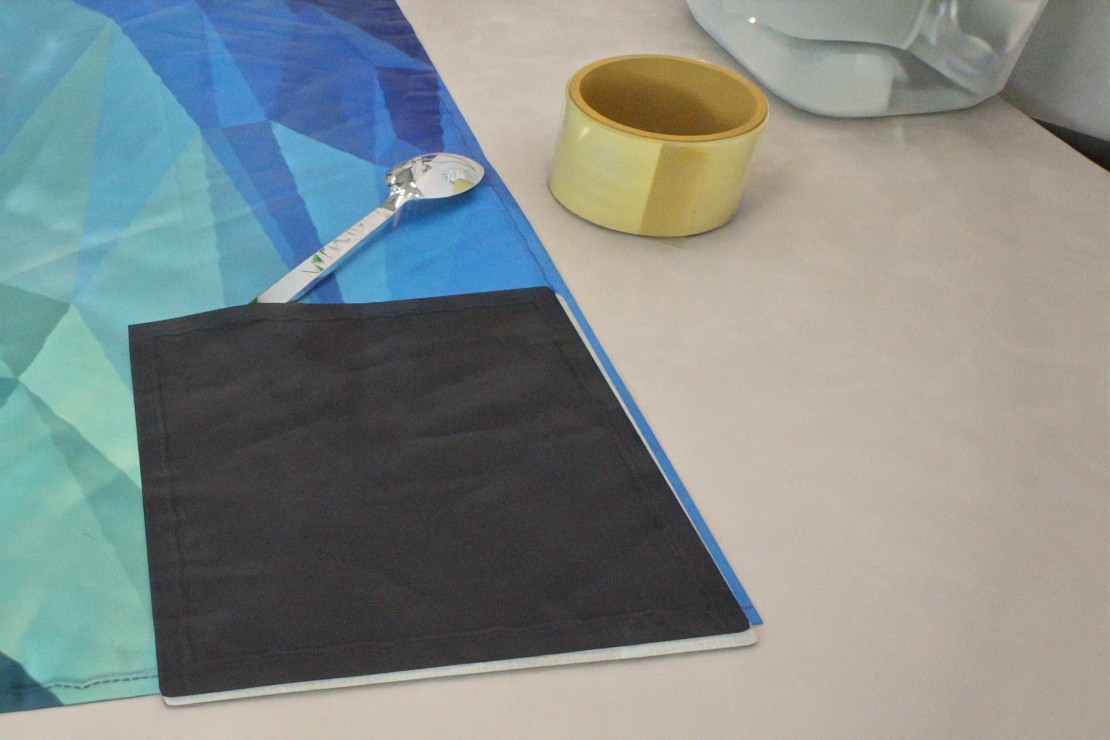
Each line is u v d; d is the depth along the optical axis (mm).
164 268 499
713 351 447
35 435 418
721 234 509
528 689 332
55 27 696
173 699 329
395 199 516
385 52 659
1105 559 363
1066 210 518
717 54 648
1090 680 330
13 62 660
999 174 543
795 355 444
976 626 345
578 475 393
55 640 347
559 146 524
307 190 546
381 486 391
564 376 433
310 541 372
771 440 409
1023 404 420
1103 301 466
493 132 586
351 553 368
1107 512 379
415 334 455
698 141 477
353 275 491
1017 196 528
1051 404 419
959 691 328
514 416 417
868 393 427
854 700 326
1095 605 350
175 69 648
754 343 451
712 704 327
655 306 470
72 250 511
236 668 335
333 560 366
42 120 606
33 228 526
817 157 559
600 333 458
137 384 435
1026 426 411
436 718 325
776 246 501
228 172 561
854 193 533
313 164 565
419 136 583
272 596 355
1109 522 375
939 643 341
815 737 318
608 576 359
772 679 333
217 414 421
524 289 477
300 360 443
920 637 342
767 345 449
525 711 326
